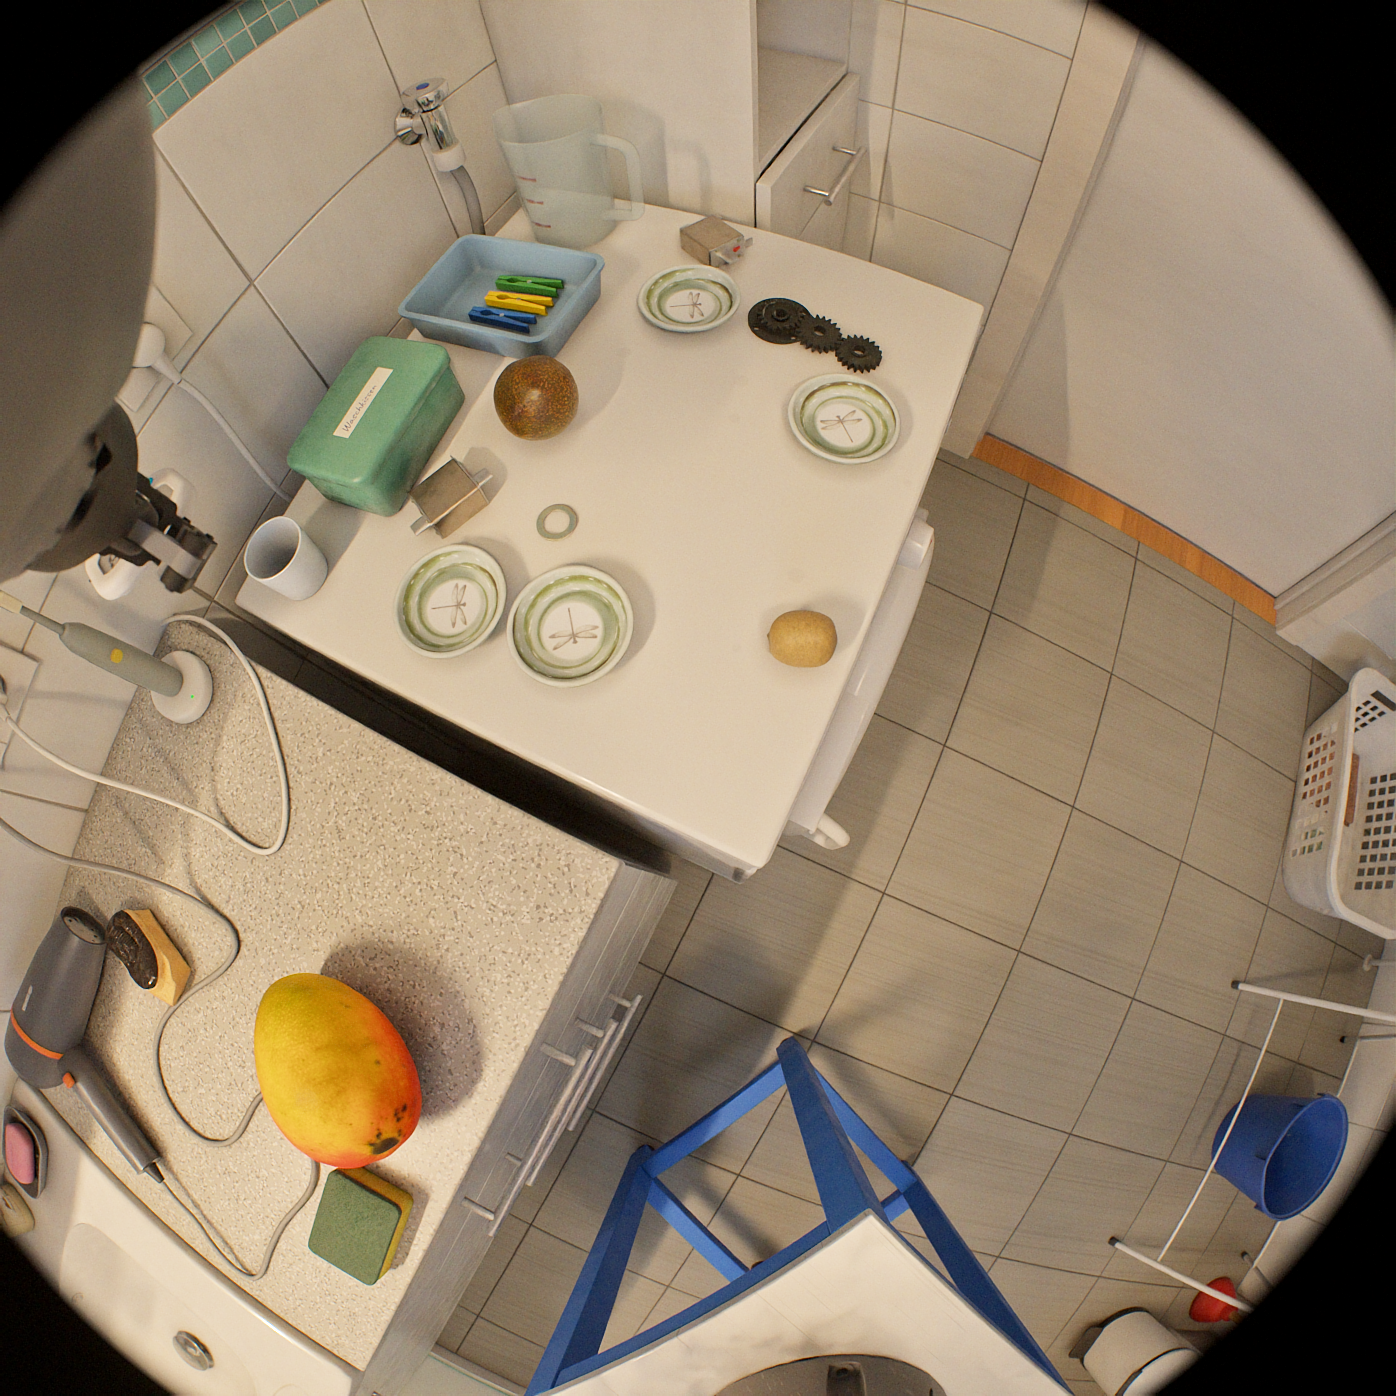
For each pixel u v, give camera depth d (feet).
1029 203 2.682
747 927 4.353
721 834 1.740
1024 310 3.386
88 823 1.867
